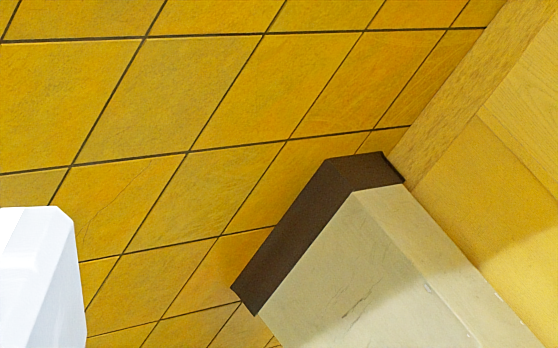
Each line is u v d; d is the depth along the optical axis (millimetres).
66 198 2357
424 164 2949
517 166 2768
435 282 2691
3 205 2255
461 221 2896
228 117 2455
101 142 2272
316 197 2889
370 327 2815
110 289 2762
